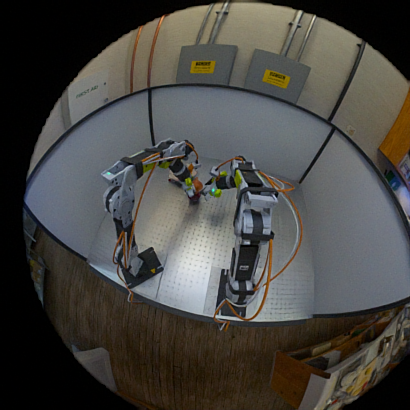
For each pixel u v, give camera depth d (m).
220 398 0.485
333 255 0.574
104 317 0.706
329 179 0.714
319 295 0.570
